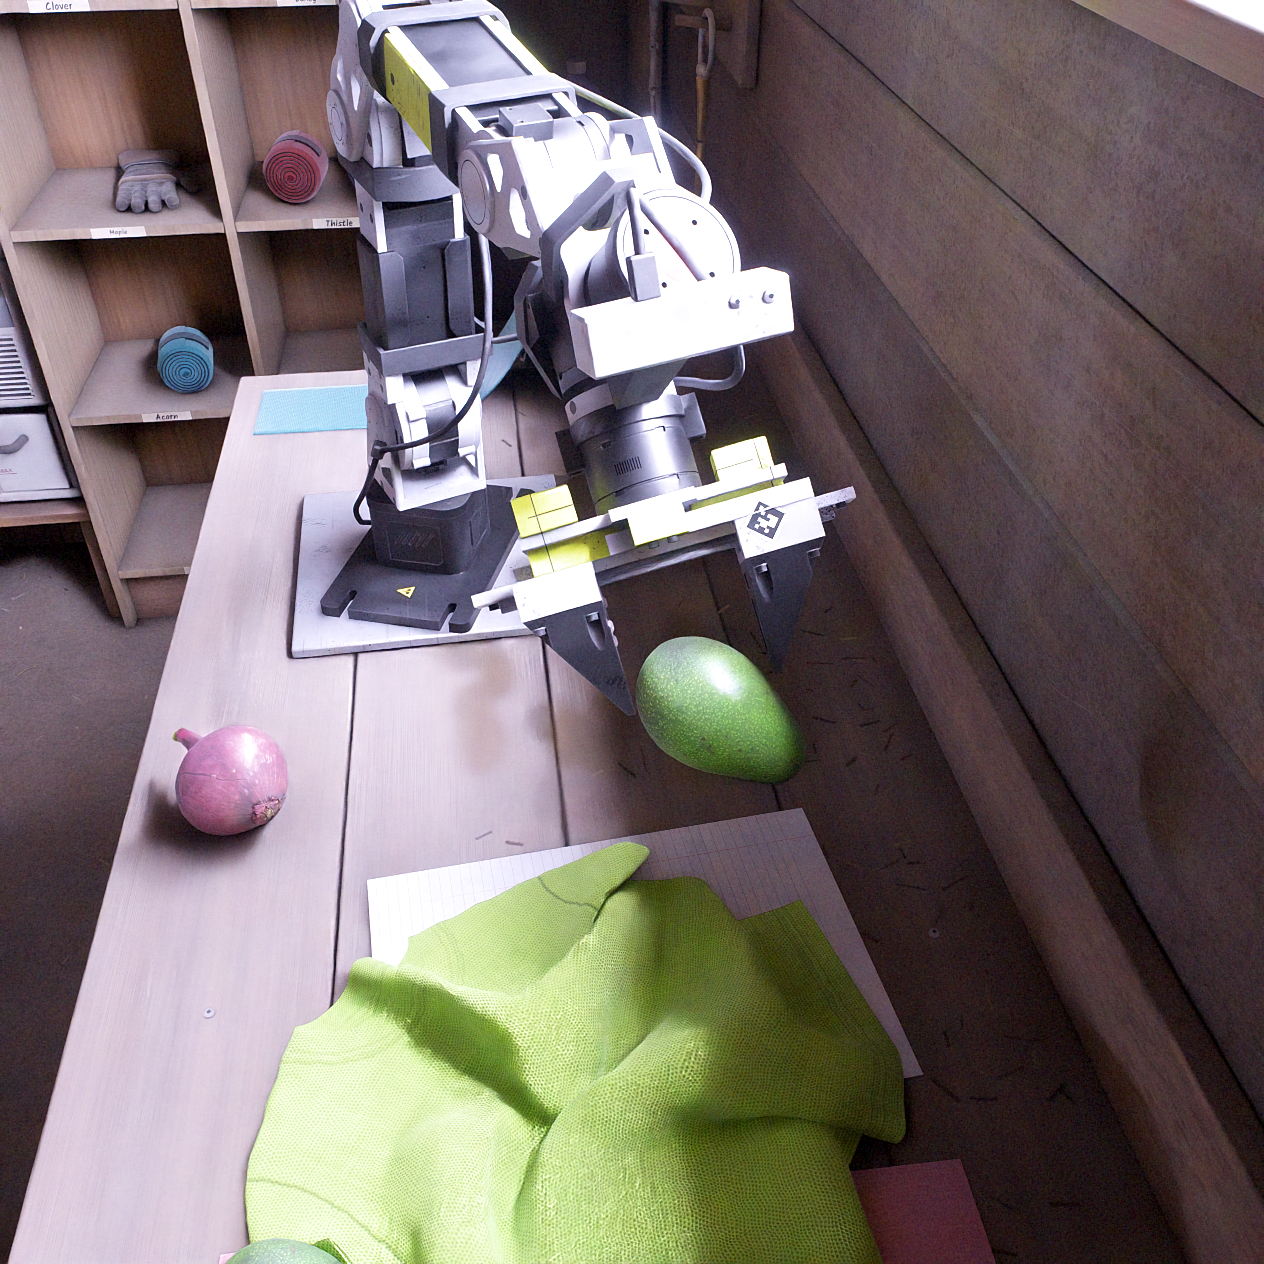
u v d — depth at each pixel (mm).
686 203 547
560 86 663
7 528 2660
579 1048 661
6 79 2010
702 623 1010
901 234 951
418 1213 603
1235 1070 587
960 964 744
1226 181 539
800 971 735
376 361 898
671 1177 634
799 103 1208
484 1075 678
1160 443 608
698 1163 640
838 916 771
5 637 2440
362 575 1027
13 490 2310
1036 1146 652
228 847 816
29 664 2374
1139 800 657
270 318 2277
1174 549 603
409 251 853
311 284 2410
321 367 2335
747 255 1500
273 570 1068
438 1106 661
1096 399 668
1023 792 751
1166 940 641
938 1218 620
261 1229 612
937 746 895
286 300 2423
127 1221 619
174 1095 674
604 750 891
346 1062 686
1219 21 463
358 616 993
